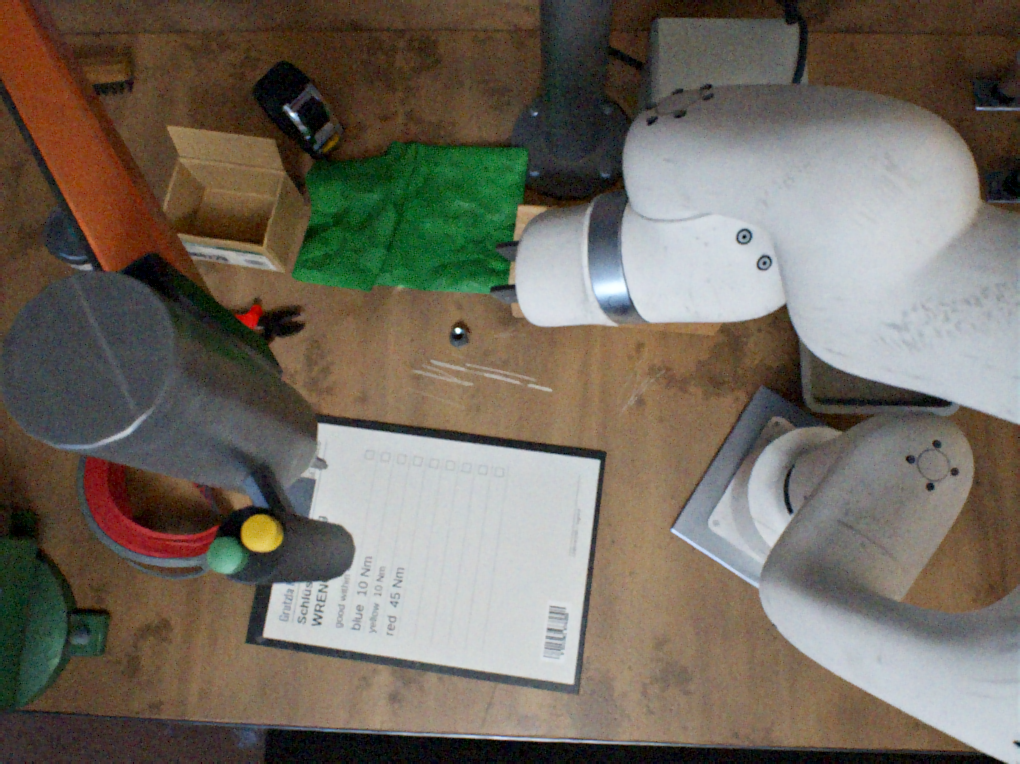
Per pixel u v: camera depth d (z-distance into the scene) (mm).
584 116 738
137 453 287
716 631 727
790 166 307
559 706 717
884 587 454
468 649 728
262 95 784
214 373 302
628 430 773
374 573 747
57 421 266
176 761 1546
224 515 770
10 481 786
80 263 766
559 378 787
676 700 714
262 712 726
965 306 284
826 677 713
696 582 737
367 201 811
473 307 808
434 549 750
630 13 851
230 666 737
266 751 1539
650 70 709
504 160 828
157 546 698
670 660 722
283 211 792
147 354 271
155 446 287
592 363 790
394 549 752
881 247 295
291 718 724
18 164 869
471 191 831
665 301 417
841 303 319
